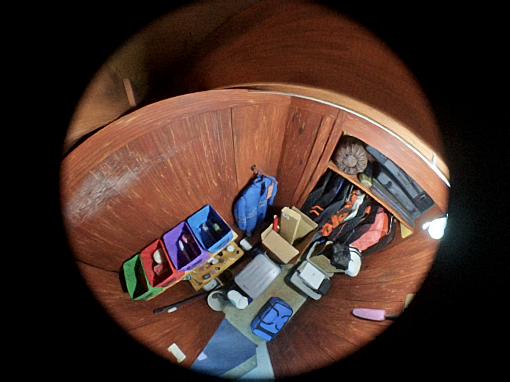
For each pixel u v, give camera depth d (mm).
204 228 664
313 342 311
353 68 64
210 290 1220
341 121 507
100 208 174
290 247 1003
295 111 713
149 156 297
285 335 617
